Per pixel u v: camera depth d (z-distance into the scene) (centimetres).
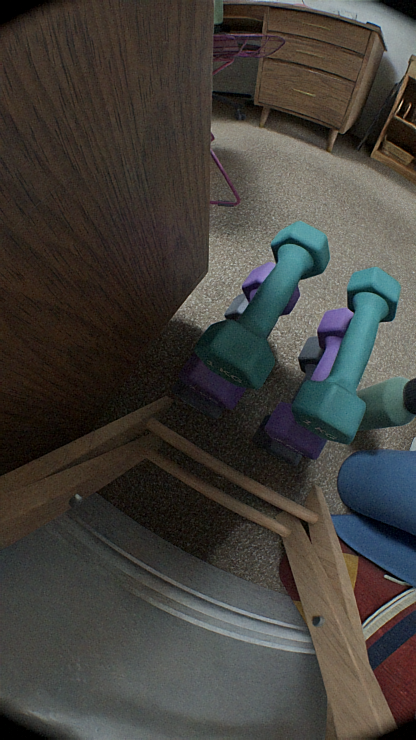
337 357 19.5
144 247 19.2
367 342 18.6
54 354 16.5
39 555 18.6
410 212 66.4
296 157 71.0
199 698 7.8
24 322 12.3
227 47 17.8
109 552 25.9
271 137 76.1
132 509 40.3
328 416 15.7
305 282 53.5
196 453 33.2
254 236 56.9
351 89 39.5
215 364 18.9
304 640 20.6
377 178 71.8
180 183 17.2
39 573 16.0
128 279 20.0
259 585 36.2
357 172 71.4
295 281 20.6
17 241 8.9
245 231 57.3
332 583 18.2
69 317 16.0
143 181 13.8
